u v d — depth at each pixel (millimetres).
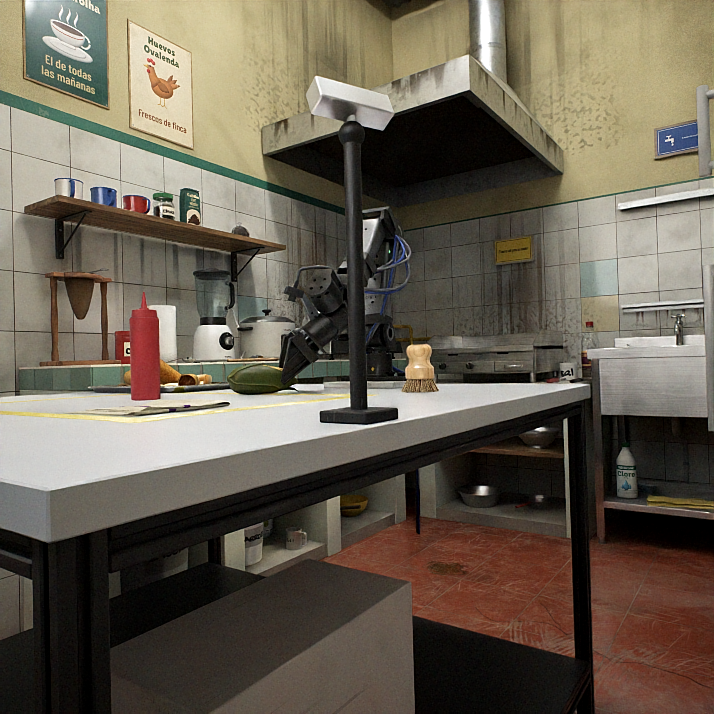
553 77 3372
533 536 2791
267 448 432
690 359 2427
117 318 2221
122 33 2276
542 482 3417
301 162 3131
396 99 2444
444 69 2316
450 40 3747
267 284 2907
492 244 3589
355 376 593
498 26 3218
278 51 3028
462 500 3295
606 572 2302
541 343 2944
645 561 2413
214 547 1873
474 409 742
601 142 3223
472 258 3665
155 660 658
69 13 2096
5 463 383
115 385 1572
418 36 3882
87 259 2129
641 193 3108
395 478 3063
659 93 3057
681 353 2441
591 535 2745
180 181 2485
